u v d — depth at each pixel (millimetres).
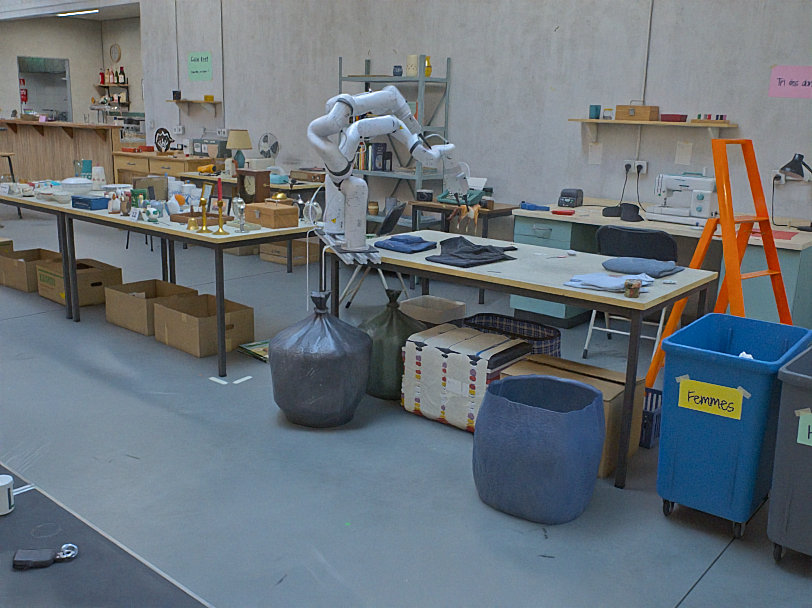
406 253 3616
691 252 5268
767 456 2610
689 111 5121
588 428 2671
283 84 7552
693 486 2643
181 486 2909
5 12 10947
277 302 5686
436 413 3550
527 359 3585
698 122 4933
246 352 4469
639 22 5235
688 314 5352
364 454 3226
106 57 14003
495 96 6051
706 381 2542
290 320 5217
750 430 2486
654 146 5311
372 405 3762
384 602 2258
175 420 3514
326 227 3935
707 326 2974
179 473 3011
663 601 2298
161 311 4590
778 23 4694
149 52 8882
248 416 3585
